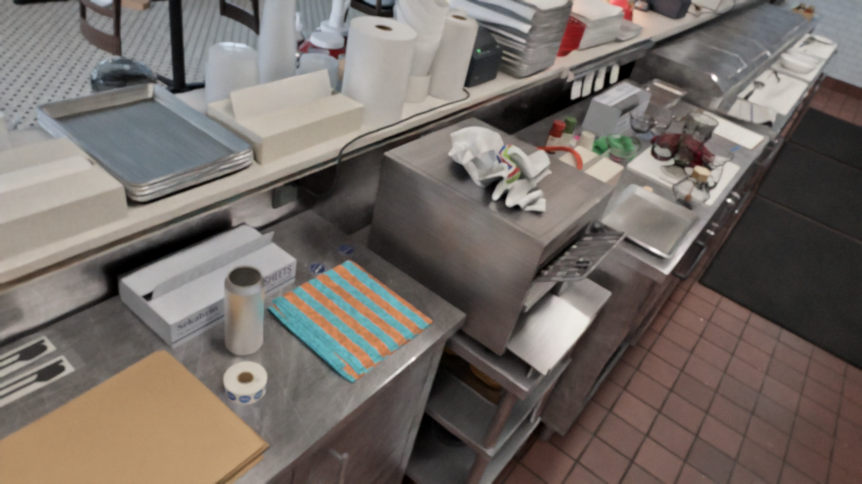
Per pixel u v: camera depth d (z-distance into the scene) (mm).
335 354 1075
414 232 1320
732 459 2234
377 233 1398
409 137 1673
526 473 2008
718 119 2621
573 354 1838
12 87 3424
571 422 1954
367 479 1385
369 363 1076
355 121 1290
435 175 1250
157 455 833
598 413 2289
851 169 5069
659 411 2362
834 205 4362
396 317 1179
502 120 2130
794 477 2219
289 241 1333
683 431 2298
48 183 853
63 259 844
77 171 889
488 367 1316
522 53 1750
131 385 917
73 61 3848
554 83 2354
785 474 2222
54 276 984
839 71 7144
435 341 1171
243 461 854
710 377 2580
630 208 1781
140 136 1067
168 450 843
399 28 1304
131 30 4456
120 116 1111
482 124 1514
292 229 1371
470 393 1596
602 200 1328
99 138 1036
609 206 1725
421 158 1299
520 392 1284
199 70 4113
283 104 1217
